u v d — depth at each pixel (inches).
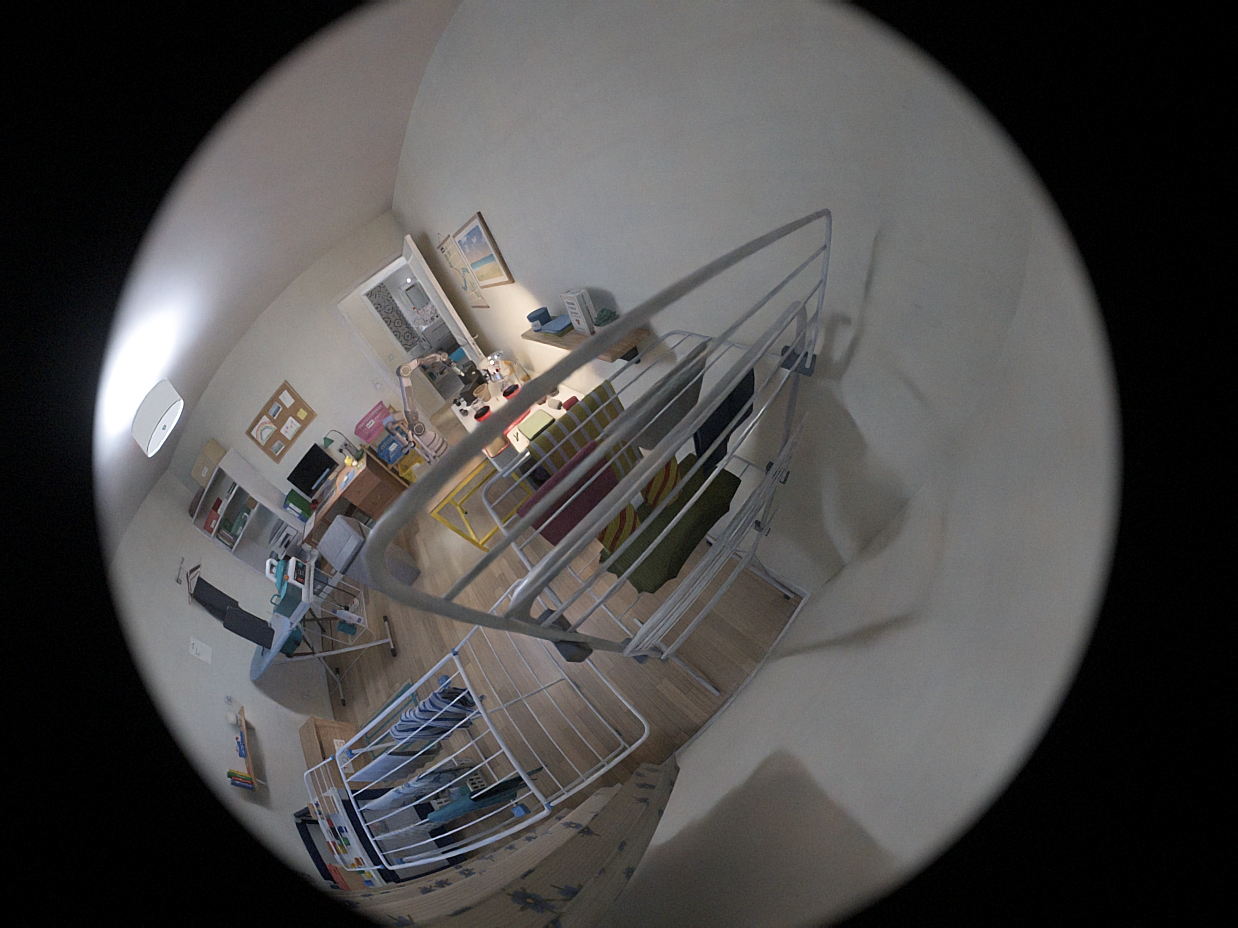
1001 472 5.33
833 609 24.64
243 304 31.36
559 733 43.81
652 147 14.22
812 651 21.78
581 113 13.98
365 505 87.00
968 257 5.08
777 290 8.17
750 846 4.39
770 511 38.70
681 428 10.44
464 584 4.77
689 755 28.90
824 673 15.23
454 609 4.68
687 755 29.74
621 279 28.74
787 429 23.44
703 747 27.27
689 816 11.15
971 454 8.81
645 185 17.60
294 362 64.29
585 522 9.16
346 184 29.56
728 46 4.49
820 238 12.16
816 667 17.67
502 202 30.45
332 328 70.63
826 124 6.04
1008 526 3.97
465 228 41.40
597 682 49.70
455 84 13.74
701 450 19.27
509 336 70.89
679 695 43.83
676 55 6.49
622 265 26.97
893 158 4.88
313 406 75.91
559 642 11.06
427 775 17.49
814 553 36.06
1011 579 2.87
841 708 9.37
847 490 24.34
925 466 15.12
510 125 18.03
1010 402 5.11
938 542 9.78
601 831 4.85
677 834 9.34
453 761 38.39
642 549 26.96
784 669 26.31
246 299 31.21
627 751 15.90
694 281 4.87
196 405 34.08
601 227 24.47
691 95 9.02
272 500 65.55
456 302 86.81
